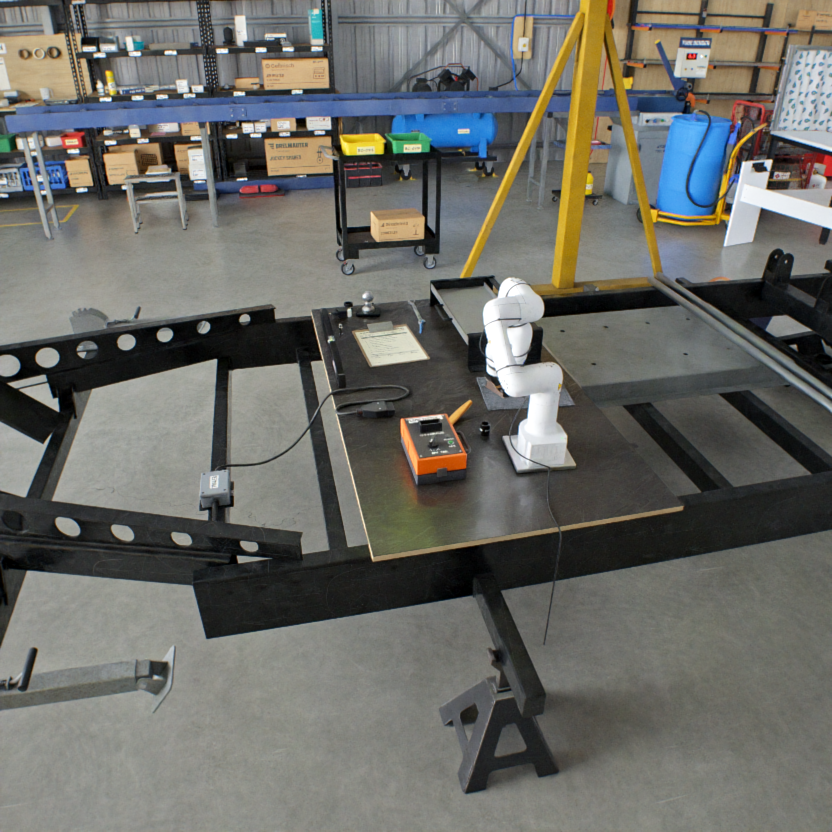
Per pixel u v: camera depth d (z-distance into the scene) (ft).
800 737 6.049
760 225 20.329
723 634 7.089
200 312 14.305
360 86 25.131
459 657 6.853
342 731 6.136
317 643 6.991
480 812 5.506
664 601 7.494
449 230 19.405
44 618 7.207
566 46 10.638
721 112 27.739
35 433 7.545
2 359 12.442
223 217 20.528
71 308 14.506
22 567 5.733
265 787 5.672
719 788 5.656
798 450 7.642
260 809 5.509
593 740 6.062
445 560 5.681
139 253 17.643
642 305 10.544
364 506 5.930
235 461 9.727
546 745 5.734
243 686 6.534
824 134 19.909
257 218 20.421
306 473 9.496
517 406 7.337
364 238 16.531
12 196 21.782
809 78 19.625
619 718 6.252
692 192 19.170
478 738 5.626
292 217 20.508
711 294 10.721
